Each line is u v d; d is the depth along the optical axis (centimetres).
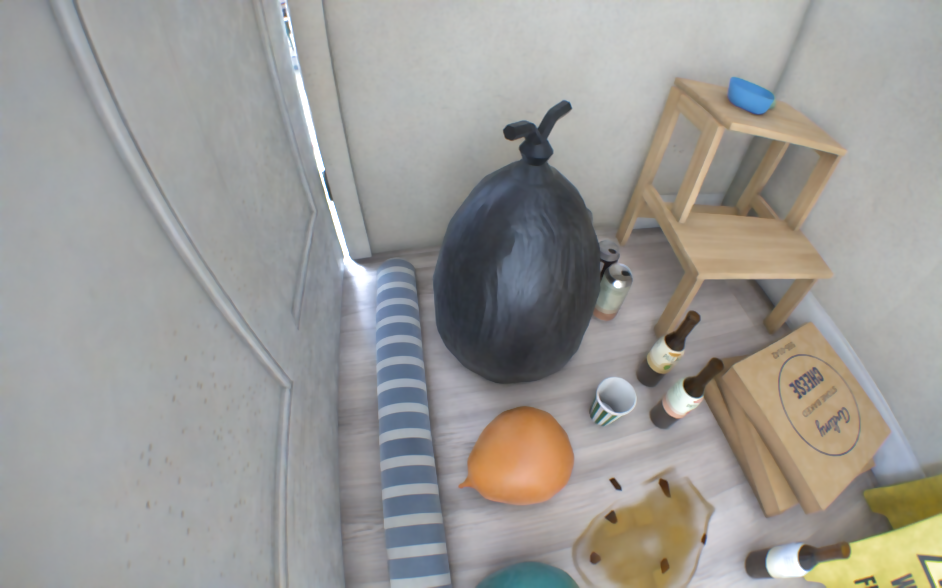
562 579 41.8
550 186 52.9
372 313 87.6
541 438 53.2
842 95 59.0
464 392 75.2
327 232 80.8
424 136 77.5
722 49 68.9
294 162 63.1
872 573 34.6
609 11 61.3
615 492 61.9
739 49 68.9
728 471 63.1
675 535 55.8
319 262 71.9
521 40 64.5
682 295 73.8
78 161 15.6
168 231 25.5
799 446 52.4
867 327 62.8
